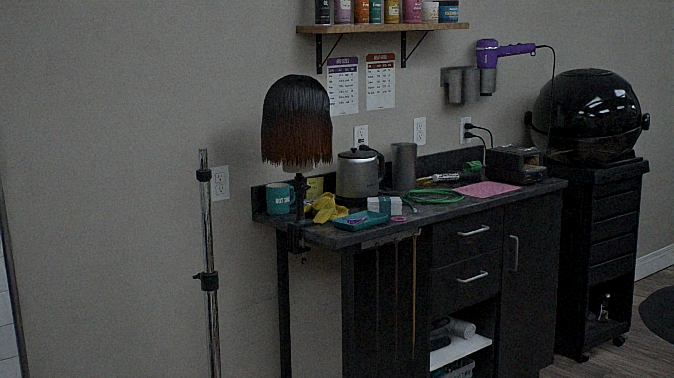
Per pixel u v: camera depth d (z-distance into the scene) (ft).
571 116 10.399
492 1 10.613
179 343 8.166
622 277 11.727
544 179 9.820
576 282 11.008
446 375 9.389
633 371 10.995
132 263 7.647
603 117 10.285
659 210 14.915
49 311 7.165
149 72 7.432
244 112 8.228
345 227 7.729
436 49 10.032
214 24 7.813
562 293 11.240
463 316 9.958
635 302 13.608
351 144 9.321
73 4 6.845
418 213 8.348
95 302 7.455
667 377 10.801
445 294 8.734
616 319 11.925
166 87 7.576
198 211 8.052
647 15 13.411
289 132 7.373
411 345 8.959
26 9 6.589
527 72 11.404
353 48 9.090
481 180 9.964
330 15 8.781
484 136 10.984
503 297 9.494
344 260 7.751
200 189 6.704
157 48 7.445
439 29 9.203
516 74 11.238
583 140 10.403
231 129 8.155
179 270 8.018
